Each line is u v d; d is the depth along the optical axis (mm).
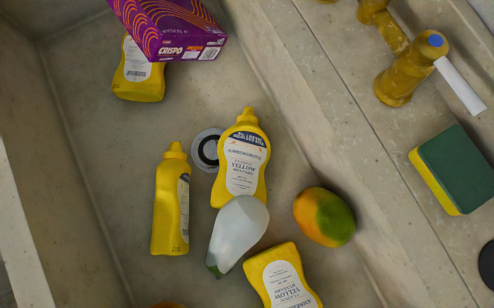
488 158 383
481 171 358
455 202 351
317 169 560
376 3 350
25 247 376
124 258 558
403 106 411
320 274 548
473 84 355
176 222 486
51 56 653
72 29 668
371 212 414
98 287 467
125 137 610
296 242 561
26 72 559
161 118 617
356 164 395
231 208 454
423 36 314
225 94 627
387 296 511
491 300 355
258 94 626
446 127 404
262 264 500
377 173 392
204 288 545
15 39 572
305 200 490
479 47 325
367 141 401
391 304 510
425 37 313
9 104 462
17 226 382
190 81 634
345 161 419
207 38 567
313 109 442
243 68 639
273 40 464
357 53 430
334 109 412
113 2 542
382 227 402
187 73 639
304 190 516
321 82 420
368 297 538
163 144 605
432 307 366
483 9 322
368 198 403
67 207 491
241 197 464
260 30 499
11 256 374
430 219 378
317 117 442
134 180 590
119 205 580
